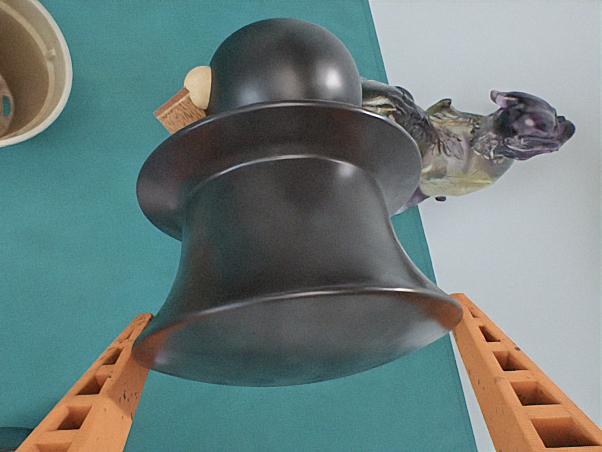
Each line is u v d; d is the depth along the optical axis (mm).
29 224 312
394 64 533
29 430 298
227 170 128
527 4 413
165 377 361
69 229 327
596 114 396
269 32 153
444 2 469
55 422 111
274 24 155
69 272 325
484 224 504
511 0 422
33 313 310
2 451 258
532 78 427
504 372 112
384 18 527
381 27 533
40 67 271
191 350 110
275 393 421
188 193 138
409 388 531
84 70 341
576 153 416
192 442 370
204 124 119
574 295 453
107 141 347
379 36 538
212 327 101
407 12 503
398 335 115
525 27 419
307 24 158
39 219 316
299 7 472
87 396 117
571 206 432
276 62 149
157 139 371
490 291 522
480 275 526
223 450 386
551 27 404
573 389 480
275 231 114
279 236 113
